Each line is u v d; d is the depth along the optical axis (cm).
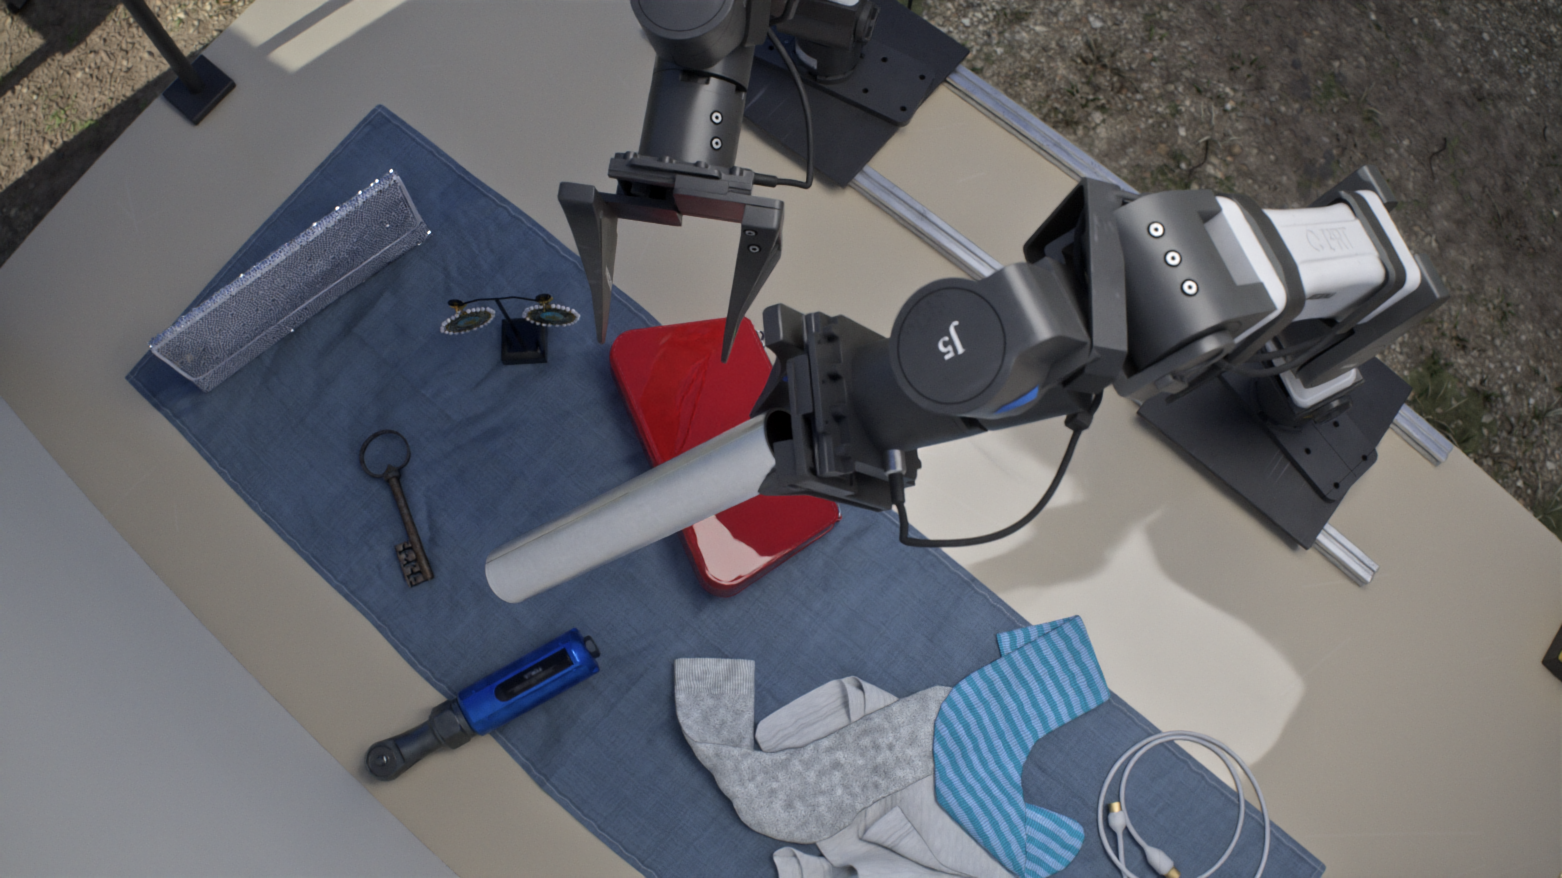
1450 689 107.7
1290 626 109.8
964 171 122.0
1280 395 100.8
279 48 128.0
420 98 125.7
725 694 108.7
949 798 104.2
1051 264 56.1
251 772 85.0
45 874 46.8
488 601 112.1
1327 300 65.5
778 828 105.5
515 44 127.0
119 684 77.3
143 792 64.8
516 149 123.8
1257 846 104.7
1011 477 114.0
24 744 56.3
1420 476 113.0
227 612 112.4
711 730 108.0
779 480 62.3
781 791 105.9
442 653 111.0
